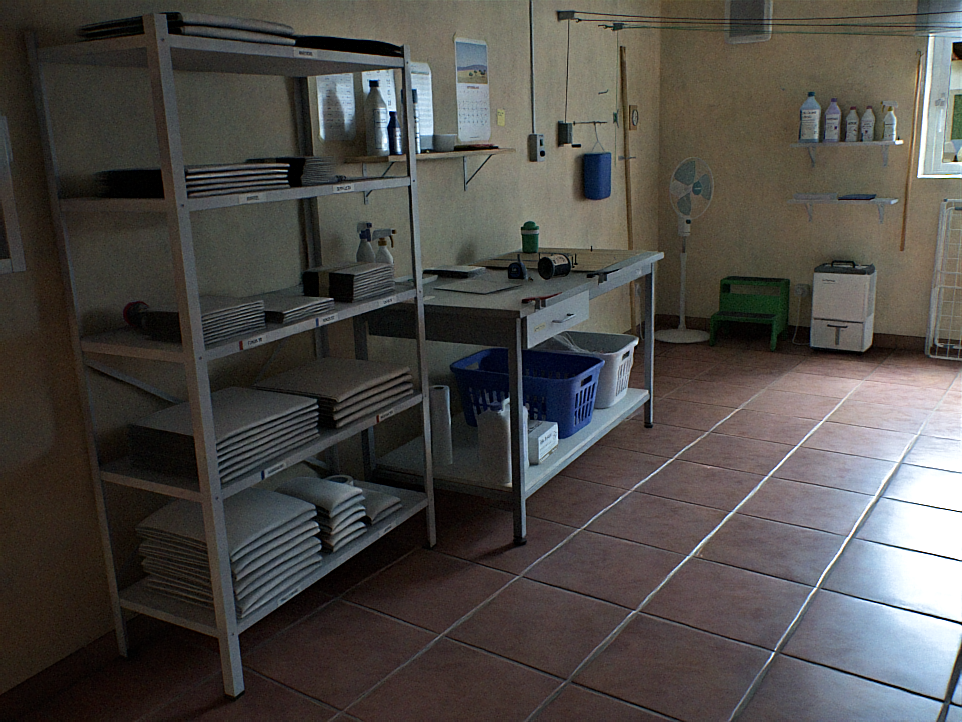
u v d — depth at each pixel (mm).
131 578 2572
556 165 4850
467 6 3902
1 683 2244
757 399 4736
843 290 5501
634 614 2679
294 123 3002
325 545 2713
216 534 2218
